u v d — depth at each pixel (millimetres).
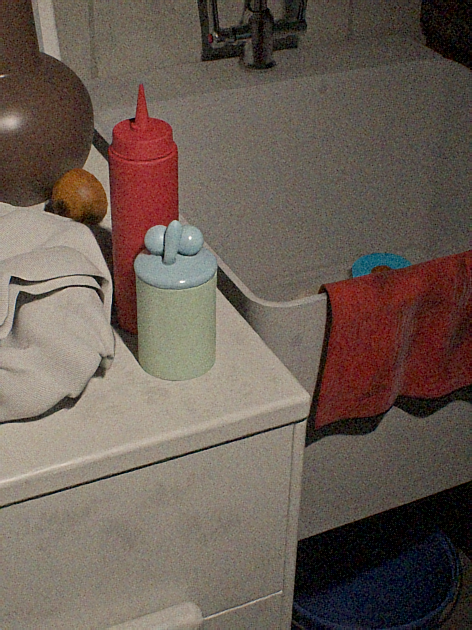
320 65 1546
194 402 827
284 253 1630
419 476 1272
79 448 780
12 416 793
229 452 836
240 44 1573
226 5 1530
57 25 1438
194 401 828
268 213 1585
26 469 760
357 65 1550
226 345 890
